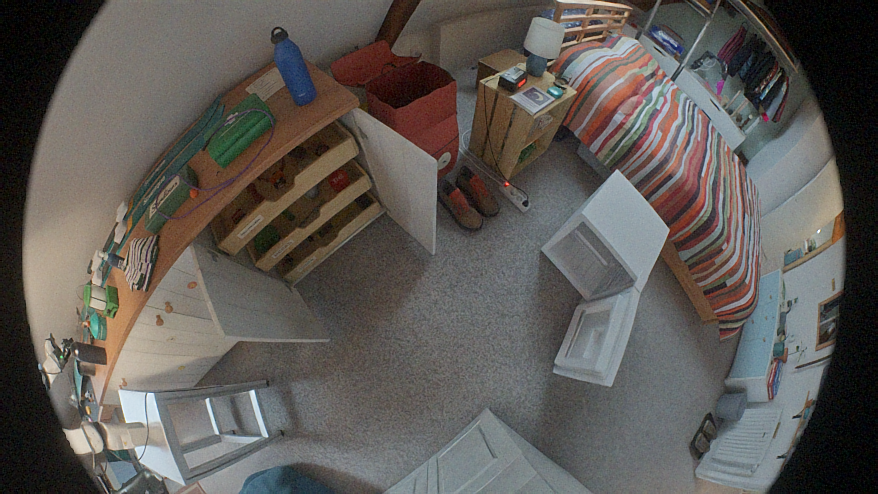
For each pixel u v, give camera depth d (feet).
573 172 4.716
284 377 3.436
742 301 2.258
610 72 3.160
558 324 3.752
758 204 2.786
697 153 2.989
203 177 1.759
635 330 3.658
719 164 3.003
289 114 1.955
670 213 3.239
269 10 1.474
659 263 4.073
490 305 3.868
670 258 3.836
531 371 3.522
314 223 3.105
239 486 2.527
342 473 2.925
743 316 2.249
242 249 2.773
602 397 3.304
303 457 2.975
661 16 4.234
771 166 2.714
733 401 2.245
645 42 5.144
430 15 3.818
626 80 3.167
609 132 3.468
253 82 2.226
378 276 4.012
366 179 3.222
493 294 3.924
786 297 2.019
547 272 4.035
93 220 1.106
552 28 2.706
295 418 3.213
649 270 2.547
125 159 1.286
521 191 4.531
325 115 1.922
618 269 3.421
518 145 3.683
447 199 4.123
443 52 4.986
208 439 2.266
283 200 2.412
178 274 1.704
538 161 4.776
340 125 2.531
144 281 1.383
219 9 0.952
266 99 2.074
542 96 3.134
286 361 3.527
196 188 1.618
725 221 2.528
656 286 3.916
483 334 3.724
